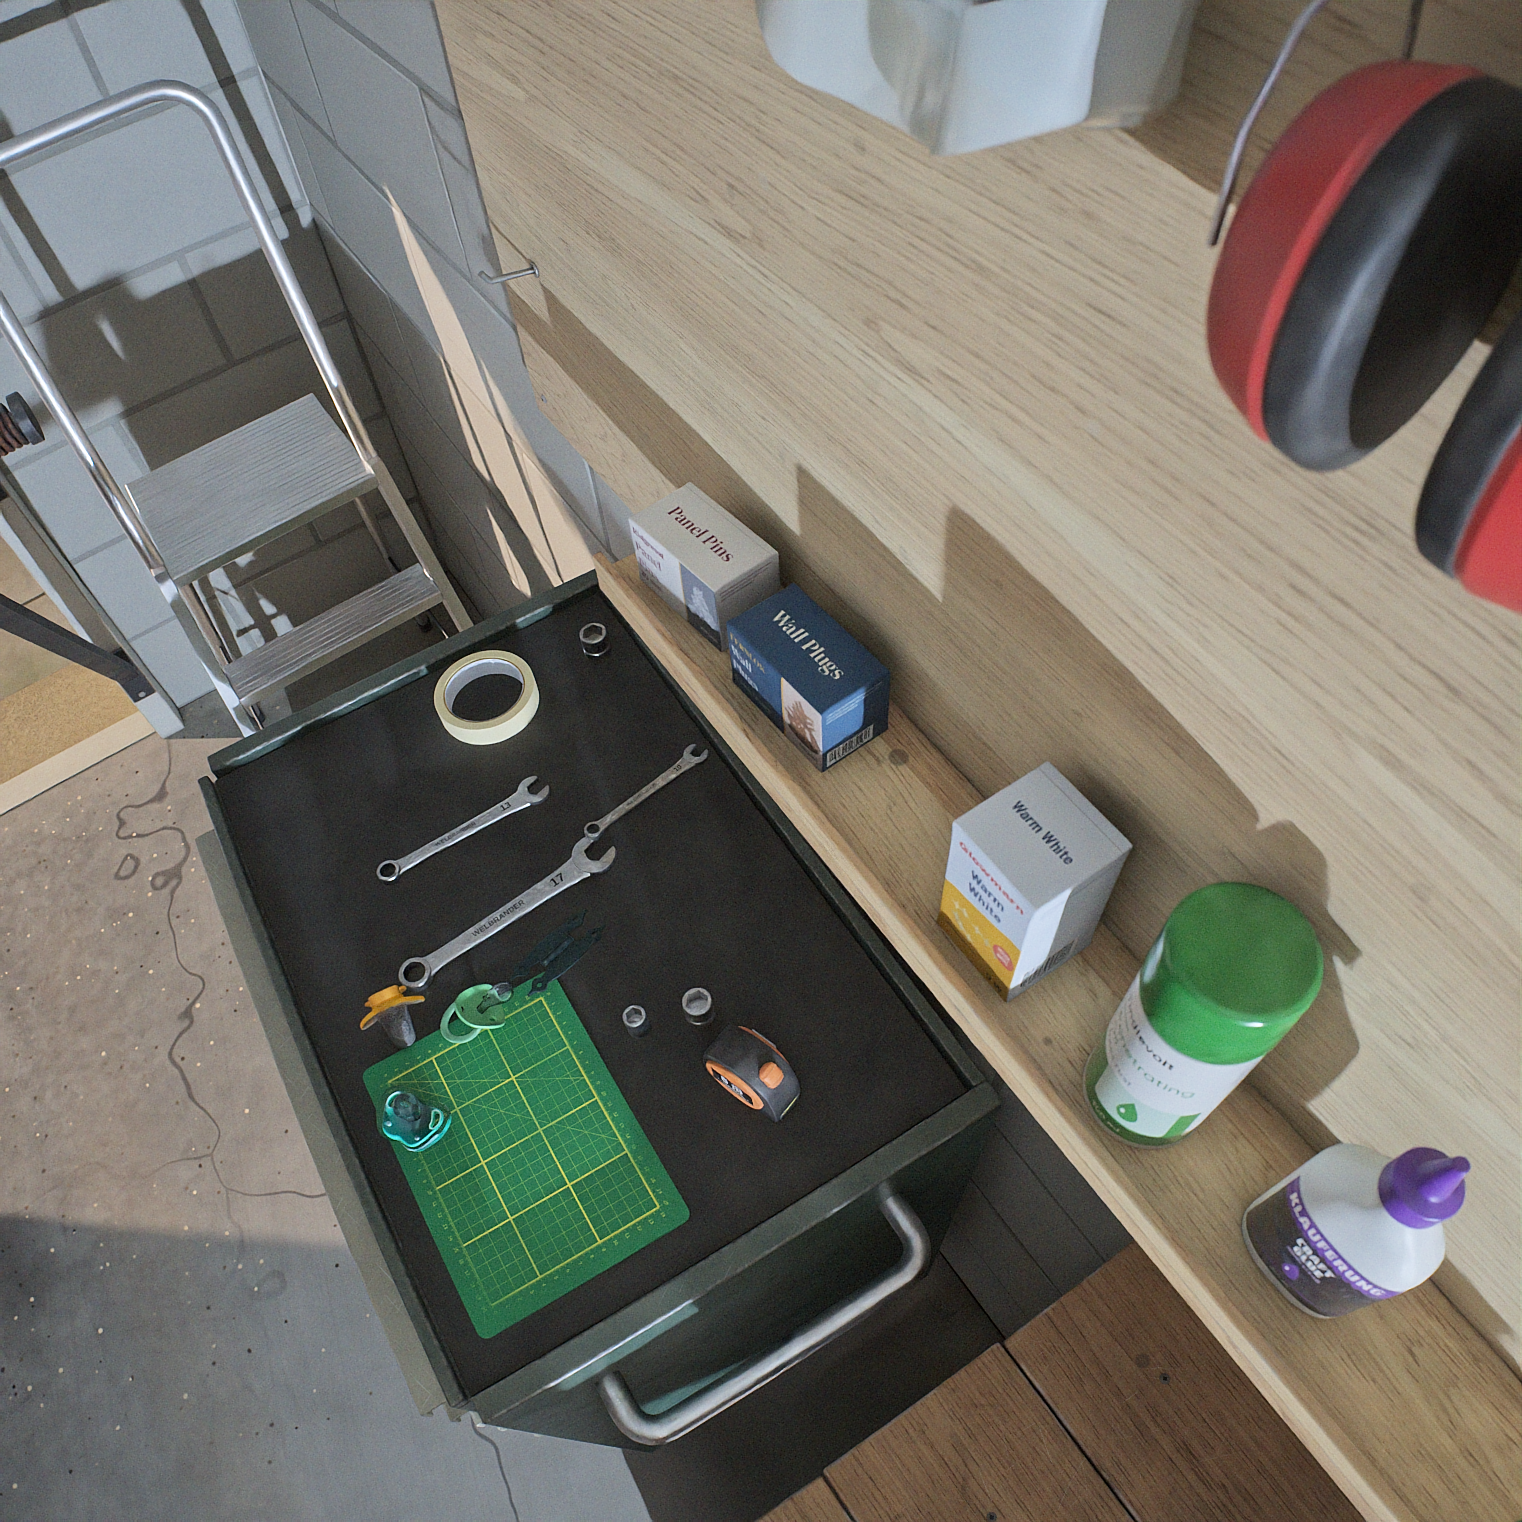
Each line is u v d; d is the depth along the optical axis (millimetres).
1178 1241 515
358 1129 873
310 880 1007
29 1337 1624
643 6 546
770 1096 817
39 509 1863
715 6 493
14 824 2196
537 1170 845
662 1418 802
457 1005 894
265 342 1900
